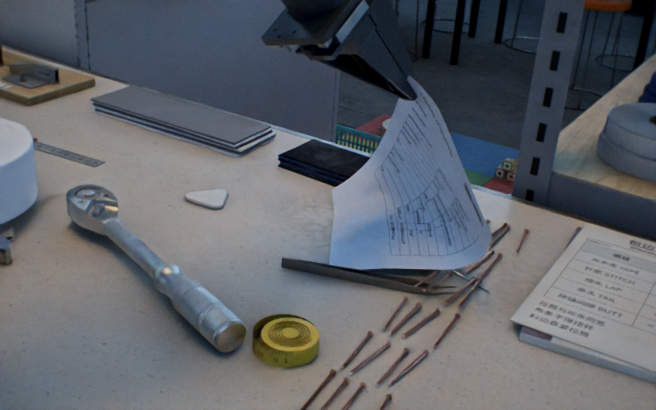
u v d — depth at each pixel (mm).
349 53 650
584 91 3849
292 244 762
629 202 845
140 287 681
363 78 693
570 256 755
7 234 728
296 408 560
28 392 558
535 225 827
